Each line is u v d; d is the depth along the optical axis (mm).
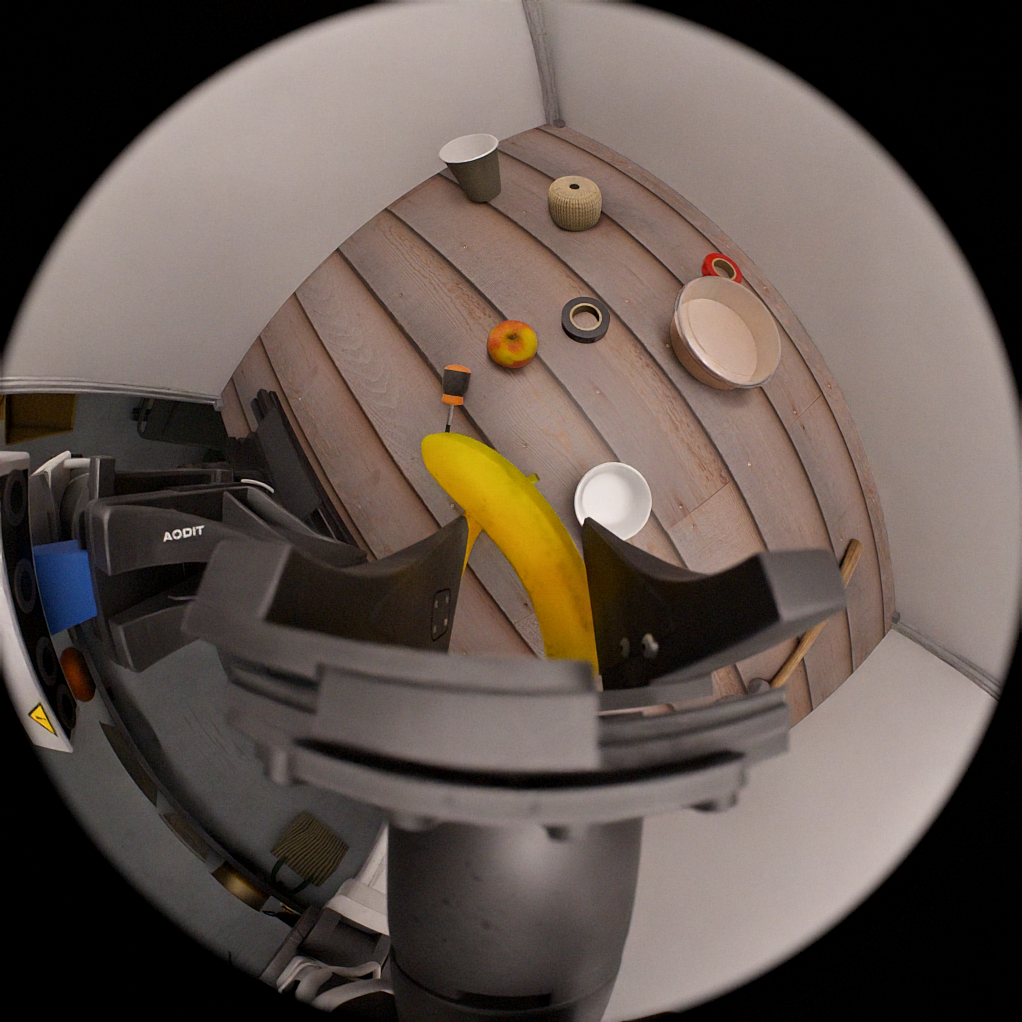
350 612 54
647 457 371
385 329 410
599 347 363
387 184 330
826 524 323
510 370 388
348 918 87
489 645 440
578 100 203
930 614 173
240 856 383
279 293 410
